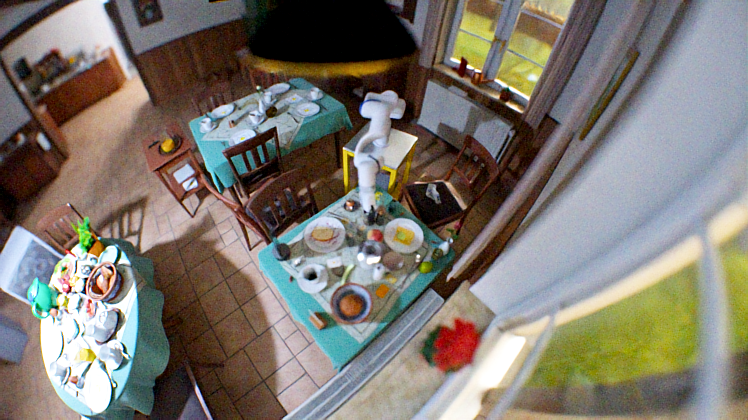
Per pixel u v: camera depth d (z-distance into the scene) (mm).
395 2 2360
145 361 780
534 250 653
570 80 1605
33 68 1877
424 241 1277
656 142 294
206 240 1917
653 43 399
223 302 1631
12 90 1043
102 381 603
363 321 1007
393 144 1719
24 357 757
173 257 1771
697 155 237
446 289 1892
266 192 1206
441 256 1233
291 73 3945
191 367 1001
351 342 949
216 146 1580
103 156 2412
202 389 961
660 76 253
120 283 886
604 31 1190
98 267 851
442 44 2378
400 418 701
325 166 2582
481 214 2394
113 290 829
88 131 2756
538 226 616
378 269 1024
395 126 3147
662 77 241
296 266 1119
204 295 1635
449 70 2487
